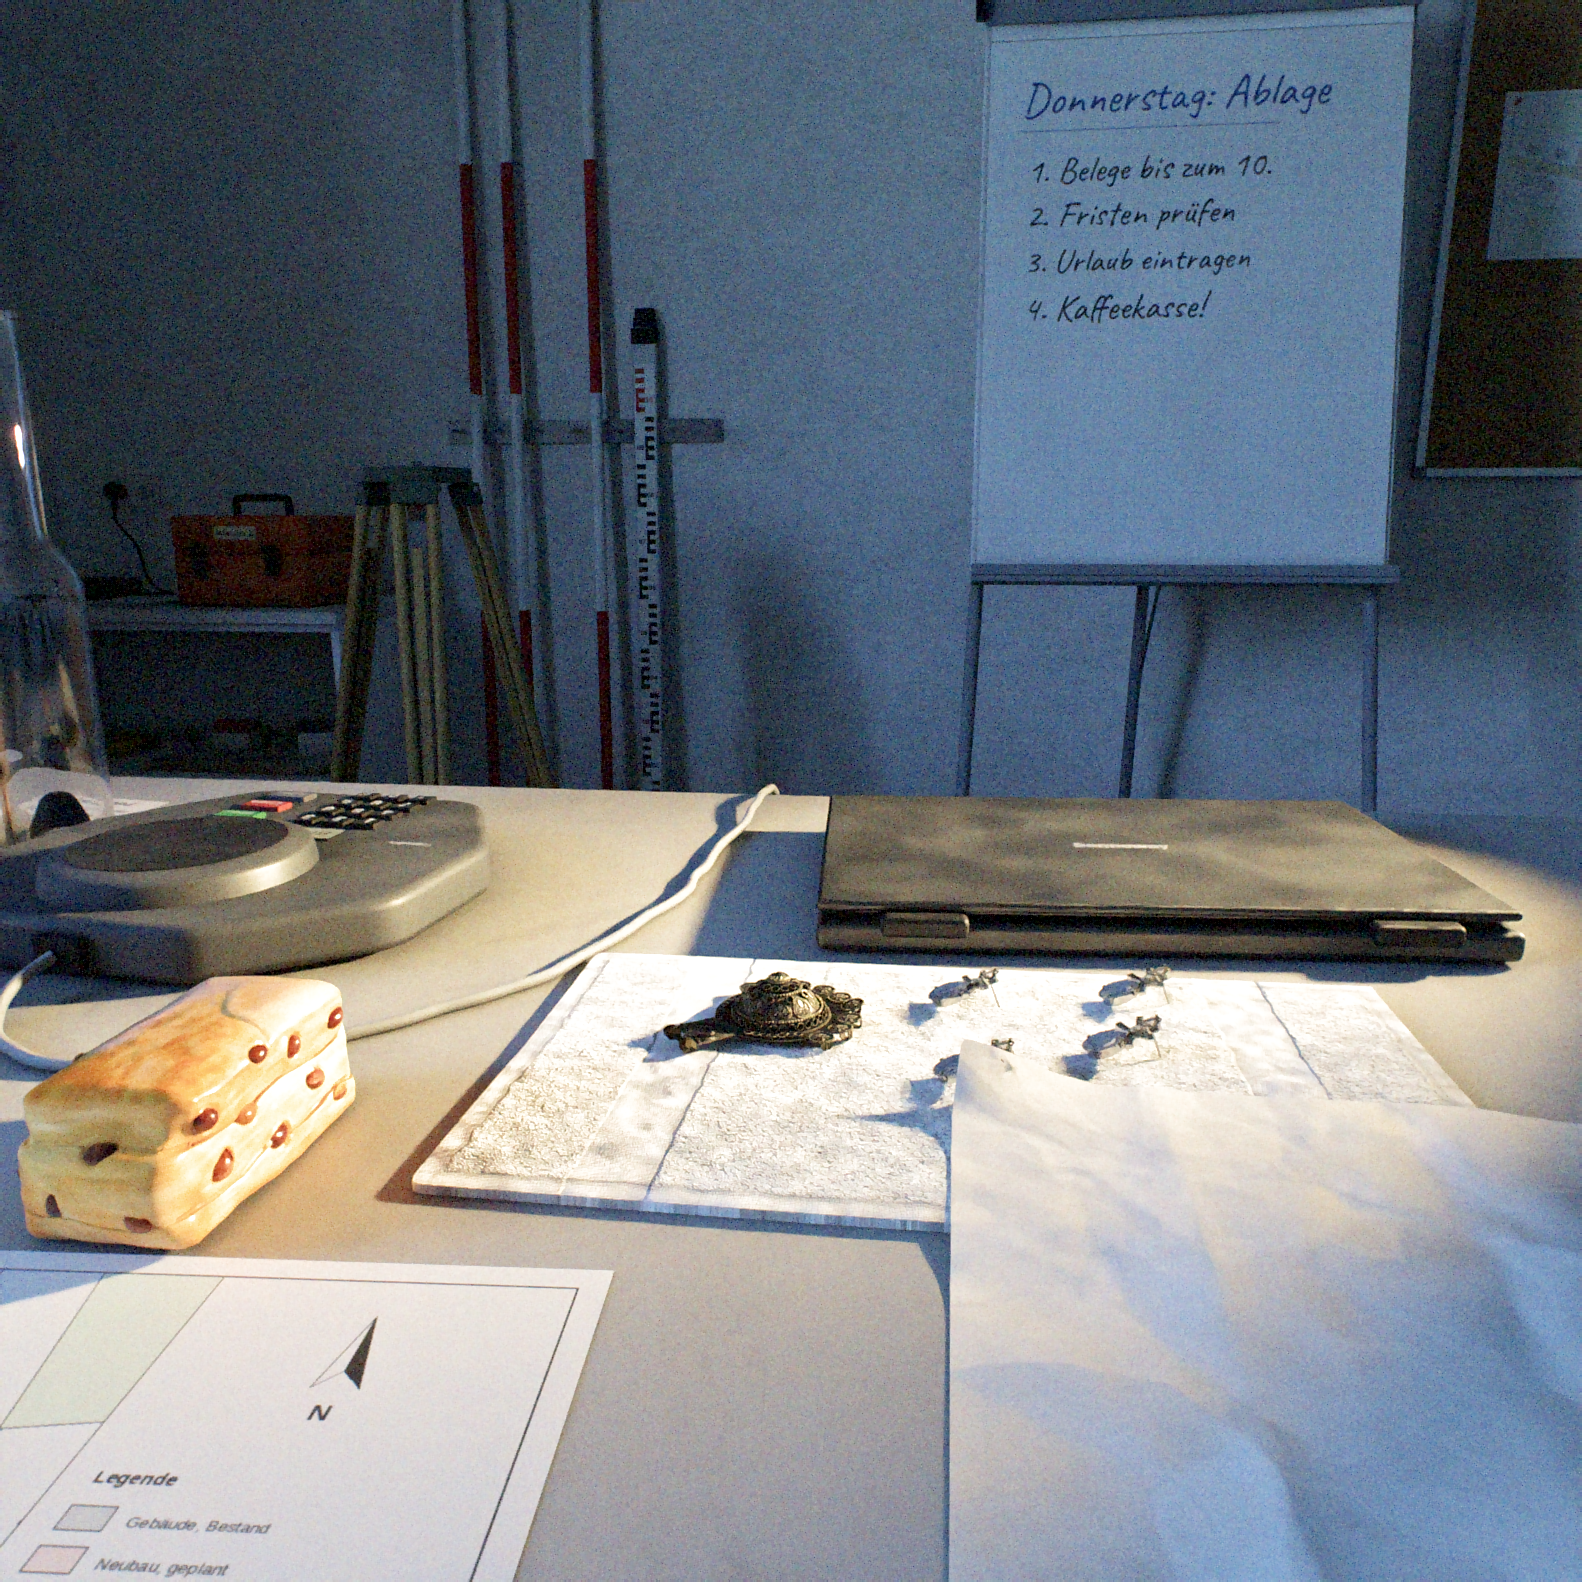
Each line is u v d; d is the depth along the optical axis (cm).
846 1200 35.4
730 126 247.9
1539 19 224.7
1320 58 197.5
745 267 253.8
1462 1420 27.3
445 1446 26.6
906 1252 33.6
